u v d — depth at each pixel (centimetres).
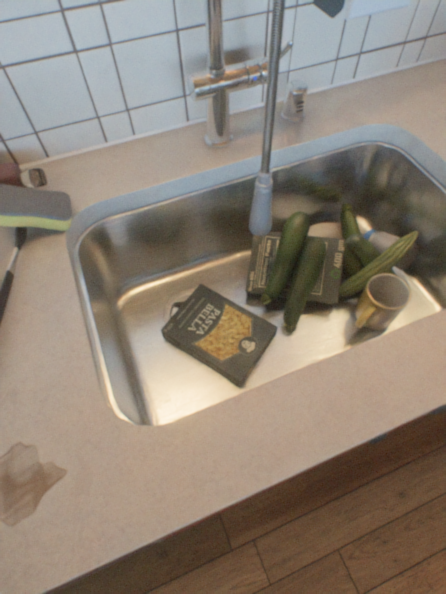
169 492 39.9
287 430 43.0
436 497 114.5
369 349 48.2
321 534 109.5
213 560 106.8
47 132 66.4
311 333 76.6
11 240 59.7
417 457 120.1
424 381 45.7
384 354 47.8
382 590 102.3
